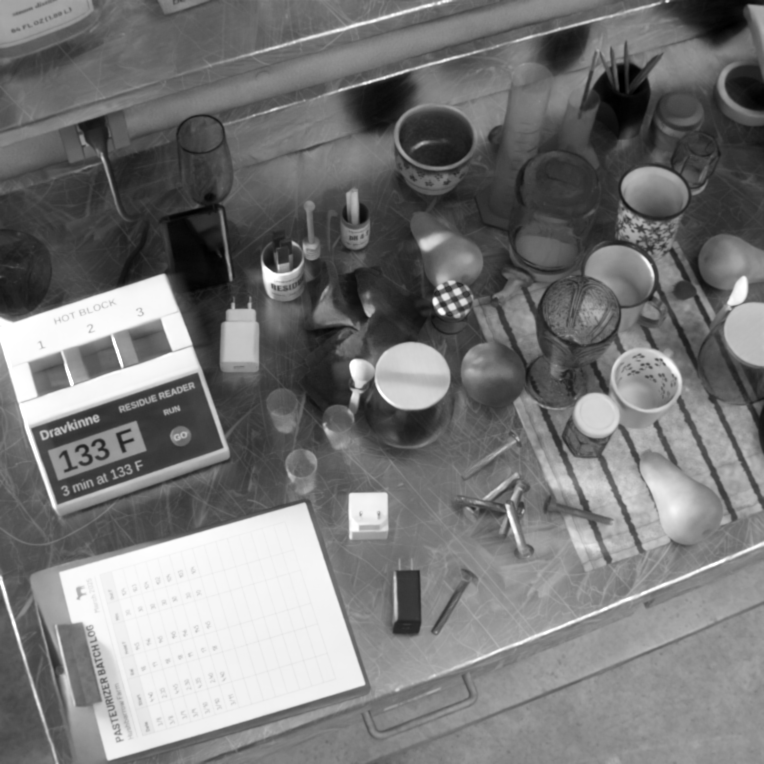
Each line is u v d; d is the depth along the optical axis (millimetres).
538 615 1363
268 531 1389
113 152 1478
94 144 1309
